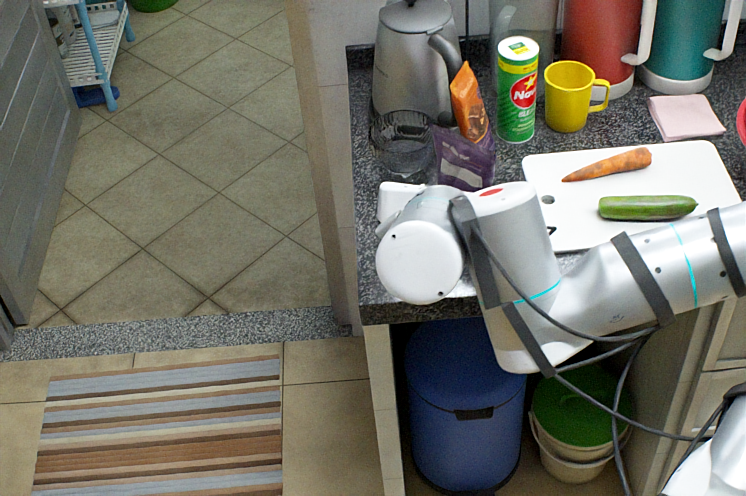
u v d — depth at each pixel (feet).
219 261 8.598
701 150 5.058
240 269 8.508
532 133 5.259
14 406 7.585
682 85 5.401
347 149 6.377
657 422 5.876
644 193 4.851
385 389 5.246
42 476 7.069
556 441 6.242
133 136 10.007
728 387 5.363
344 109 6.125
